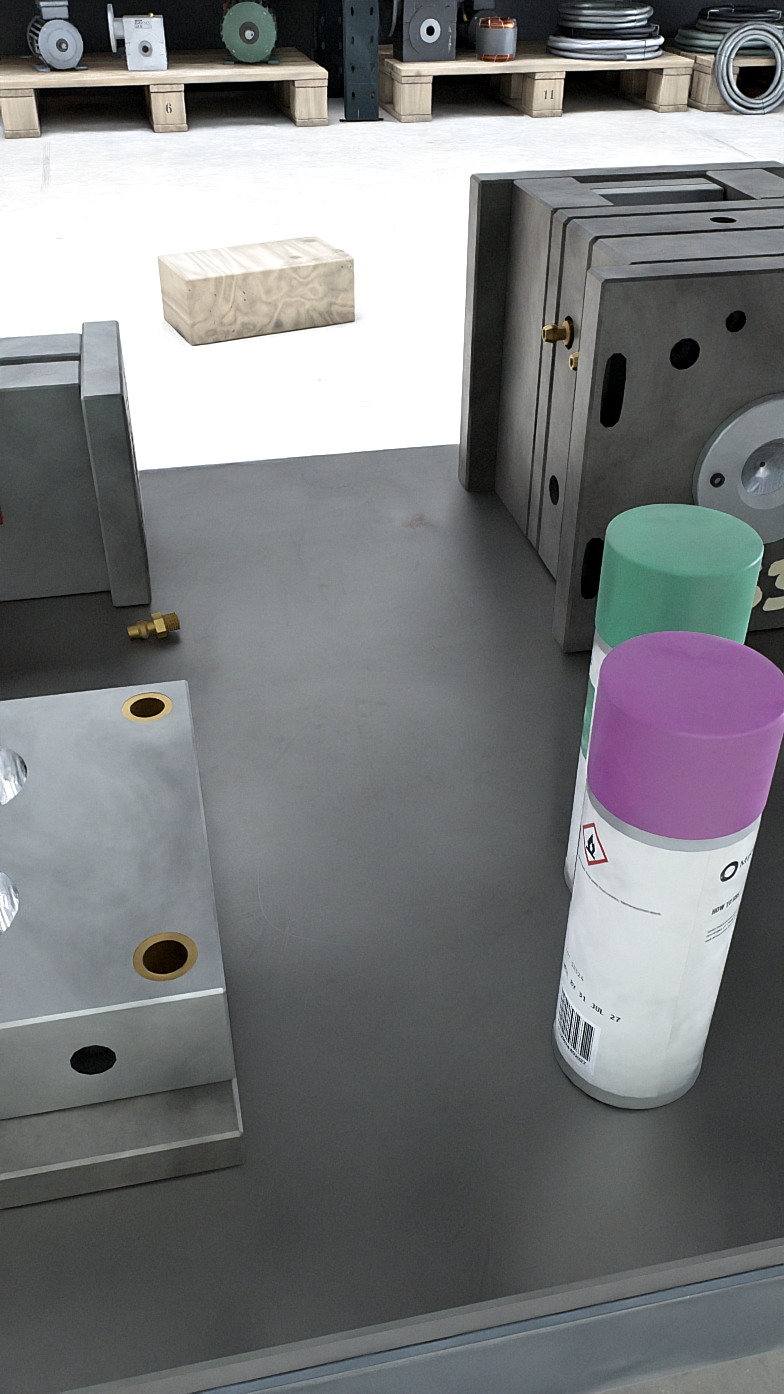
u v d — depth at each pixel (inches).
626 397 26.86
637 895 16.77
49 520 31.78
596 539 29.55
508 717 28.48
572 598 29.78
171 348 75.98
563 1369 18.33
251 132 137.98
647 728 15.18
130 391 69.73
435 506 37.88
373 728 28.10
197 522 36.92
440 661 30.48
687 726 15.08
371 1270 17.24
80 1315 16.70
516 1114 19.41
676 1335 18.48
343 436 64.28
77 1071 18.00
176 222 102.94
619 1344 18.24
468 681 29.73
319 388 70.20
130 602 32.61
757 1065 20.21
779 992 21.52
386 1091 19.77
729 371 27.03
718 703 15.50
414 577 34.09
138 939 18.47
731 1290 17.98
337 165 122.78
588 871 17.43
